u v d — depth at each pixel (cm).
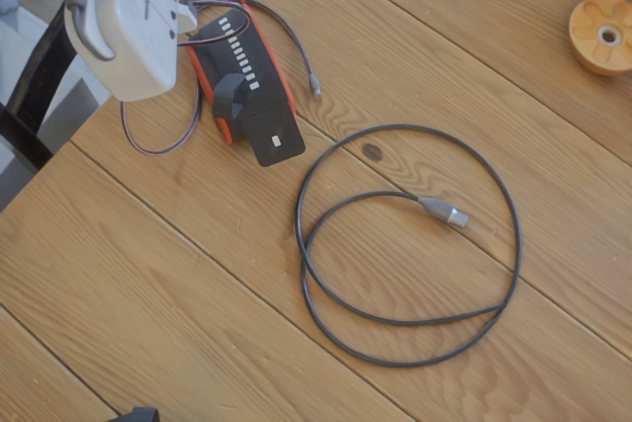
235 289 64.2
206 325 63.2
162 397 61.4
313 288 64.1
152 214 66.4
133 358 62.4
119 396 61.4
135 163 67.9
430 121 68.8
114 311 63.7
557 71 70.3
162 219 66.3
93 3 40.5
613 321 62.7
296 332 62.9
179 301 63.9
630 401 60.6
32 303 64.0
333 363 62.1
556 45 71.1
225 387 61.6
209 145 68.3
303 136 68.5
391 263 64.7
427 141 68.2
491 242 65.1
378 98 69.6
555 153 67.6
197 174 67.5
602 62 68.4
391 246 65.1
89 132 69.0
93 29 40.1
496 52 71.0
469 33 71.6
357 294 63.9
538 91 69.6
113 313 63.6
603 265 64.3
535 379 61.3
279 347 62.6
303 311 63.5
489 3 72.7
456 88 69.8
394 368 61.9
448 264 64.6
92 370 62.1
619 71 68.1
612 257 64.5
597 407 60.5
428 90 69.8
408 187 66.8
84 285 64.4
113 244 65.5
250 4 73.0
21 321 63.5
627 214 65.7
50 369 62.1
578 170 67.1
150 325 63.3
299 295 63.9
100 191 67.1
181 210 66.4
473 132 68.4
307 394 61.3
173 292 64.1
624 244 64.8
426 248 65.0
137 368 62.1
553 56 70.8
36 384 61.7
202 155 68.0
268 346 62.6
